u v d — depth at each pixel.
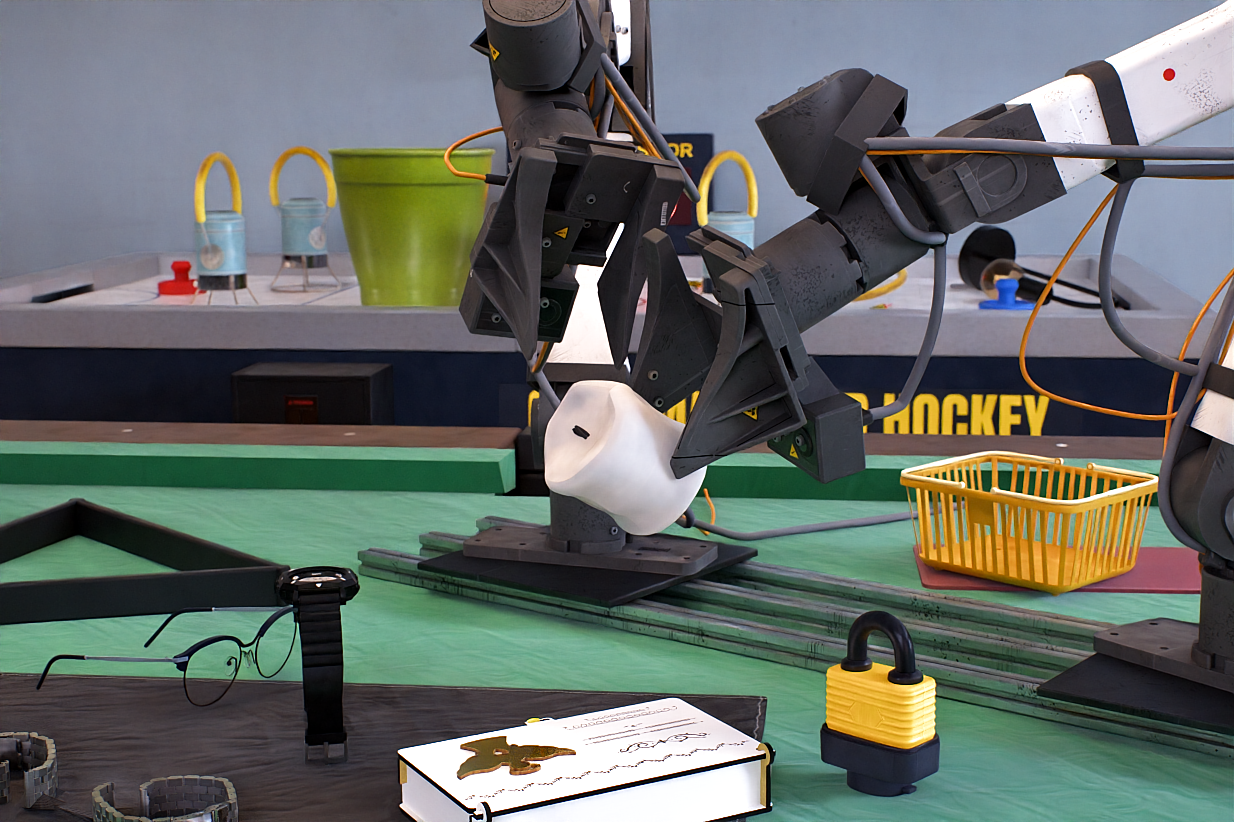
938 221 1.080
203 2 4.032
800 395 1.098
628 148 1.121
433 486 1.854
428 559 1.477
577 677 1.257
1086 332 2.767
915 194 1.111
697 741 1.026
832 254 1.061
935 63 3.848
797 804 1.028
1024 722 1.160
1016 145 1.047
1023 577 1.483
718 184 3.949
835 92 1.060
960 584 1.476
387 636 1.358
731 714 1.175
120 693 1.230
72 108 4.110
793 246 1.063
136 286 3.782
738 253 1.030
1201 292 3.853
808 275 1.057
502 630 1.370
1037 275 3.424
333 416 2.809
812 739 1.132
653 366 1.101
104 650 1.330
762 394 1.044
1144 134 1.077
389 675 1.265
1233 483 1.107
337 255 3.966
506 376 2.902
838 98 1.061
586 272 1.442
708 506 1.782
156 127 4.092
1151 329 2.754
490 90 3.980
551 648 1.324
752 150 3.927
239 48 4.038
